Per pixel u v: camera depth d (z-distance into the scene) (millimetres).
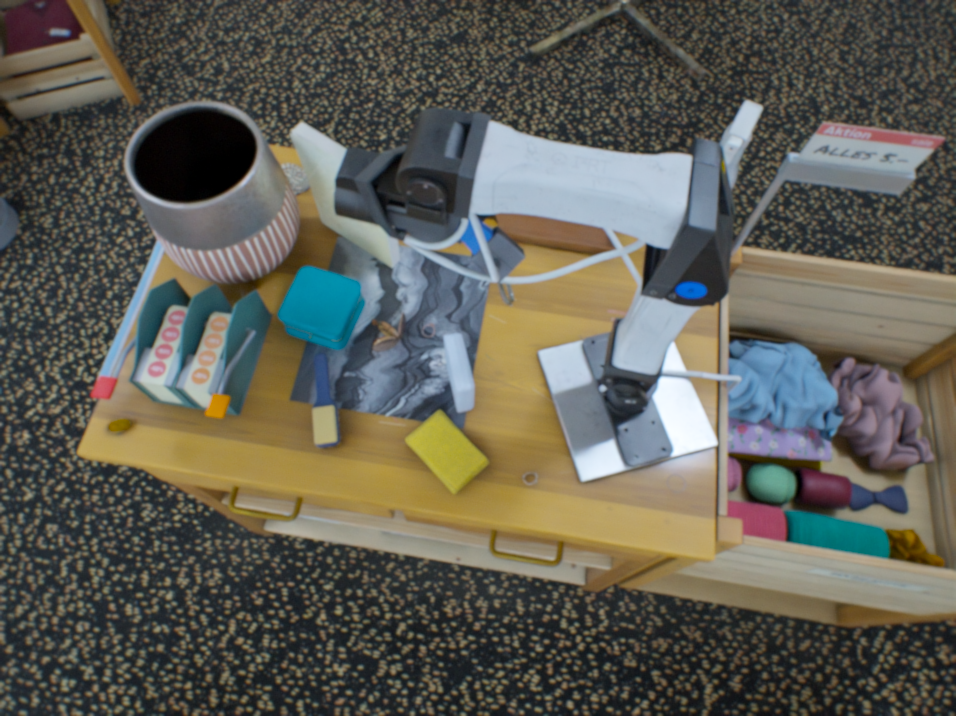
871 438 1278
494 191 567
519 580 1630
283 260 1064
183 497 1701
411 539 1569
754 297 1261
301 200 1113
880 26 2445
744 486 1290
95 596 1602
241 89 2275
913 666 1566
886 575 965
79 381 1828
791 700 1532
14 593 1602
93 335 1885
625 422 939
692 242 541
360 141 2191
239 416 956
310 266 1001
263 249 947
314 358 966
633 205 548
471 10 2451
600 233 1090
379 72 2317
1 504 1688
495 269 664
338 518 1292
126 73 2154
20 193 2082
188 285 1043
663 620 1598
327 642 1567
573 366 984
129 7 2428
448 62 2343
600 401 962
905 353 1345
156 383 887
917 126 2250
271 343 1004
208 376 891
